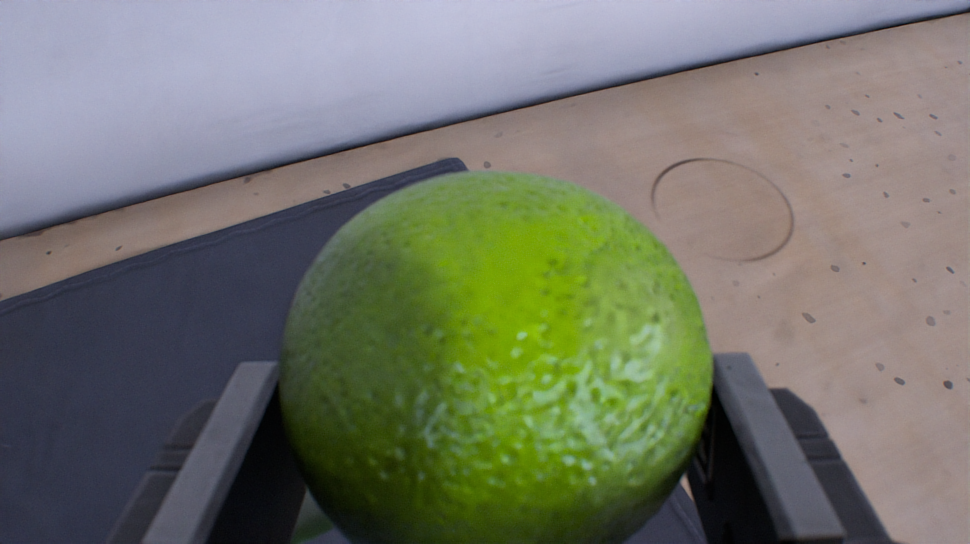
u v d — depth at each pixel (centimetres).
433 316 7.7
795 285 27.3
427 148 31.5
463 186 8.9
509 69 33.0
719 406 9.2
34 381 23.6
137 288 26.2
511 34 31.6
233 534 8.0
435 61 31.2
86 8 23.8
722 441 9.1
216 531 7.6
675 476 8.5
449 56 31.3
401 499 7.8
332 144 32.3
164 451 9.1
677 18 34.6
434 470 7.6
